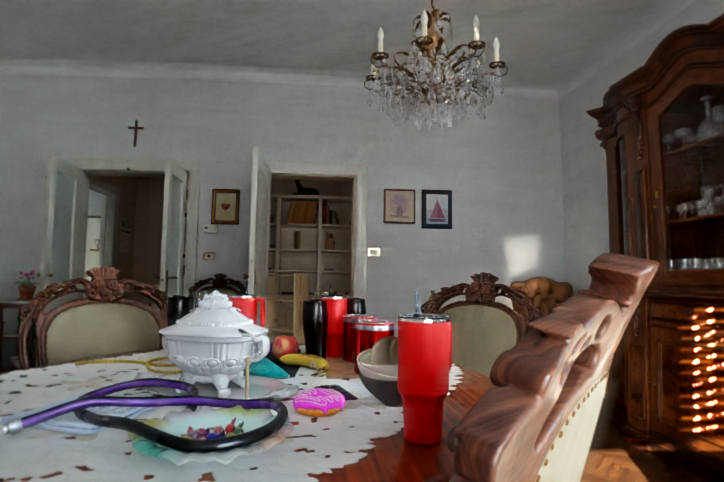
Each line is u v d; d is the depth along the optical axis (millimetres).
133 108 4348
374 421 835
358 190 4502
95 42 3882
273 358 1456
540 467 398
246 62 4302
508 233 4638
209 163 4382
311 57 4200
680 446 2436
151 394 989
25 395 934
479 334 1804
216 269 4309
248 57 4202
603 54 3958
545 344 385
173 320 1530
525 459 366
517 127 4744
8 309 4077
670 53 2622
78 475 568
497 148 4701
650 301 2729
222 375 975
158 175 4500
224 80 4459
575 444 475
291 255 6462
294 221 6221
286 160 4462
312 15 3507
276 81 4513
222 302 1032
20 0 3221
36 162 4210
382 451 689
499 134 4716
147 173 4359
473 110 4708
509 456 342
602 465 2467
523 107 4770
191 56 4174
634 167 2972
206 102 4427
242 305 1399
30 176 4194
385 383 885
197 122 4402
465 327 1858
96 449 659
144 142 4333
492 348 1747
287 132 4486
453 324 1902
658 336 2659
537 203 4698
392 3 3336
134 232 6273
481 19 3520
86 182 4415
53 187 3738
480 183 4650
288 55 4163
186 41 3899
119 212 5756
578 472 544
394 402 917
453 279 4539
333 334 1504
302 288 5308
